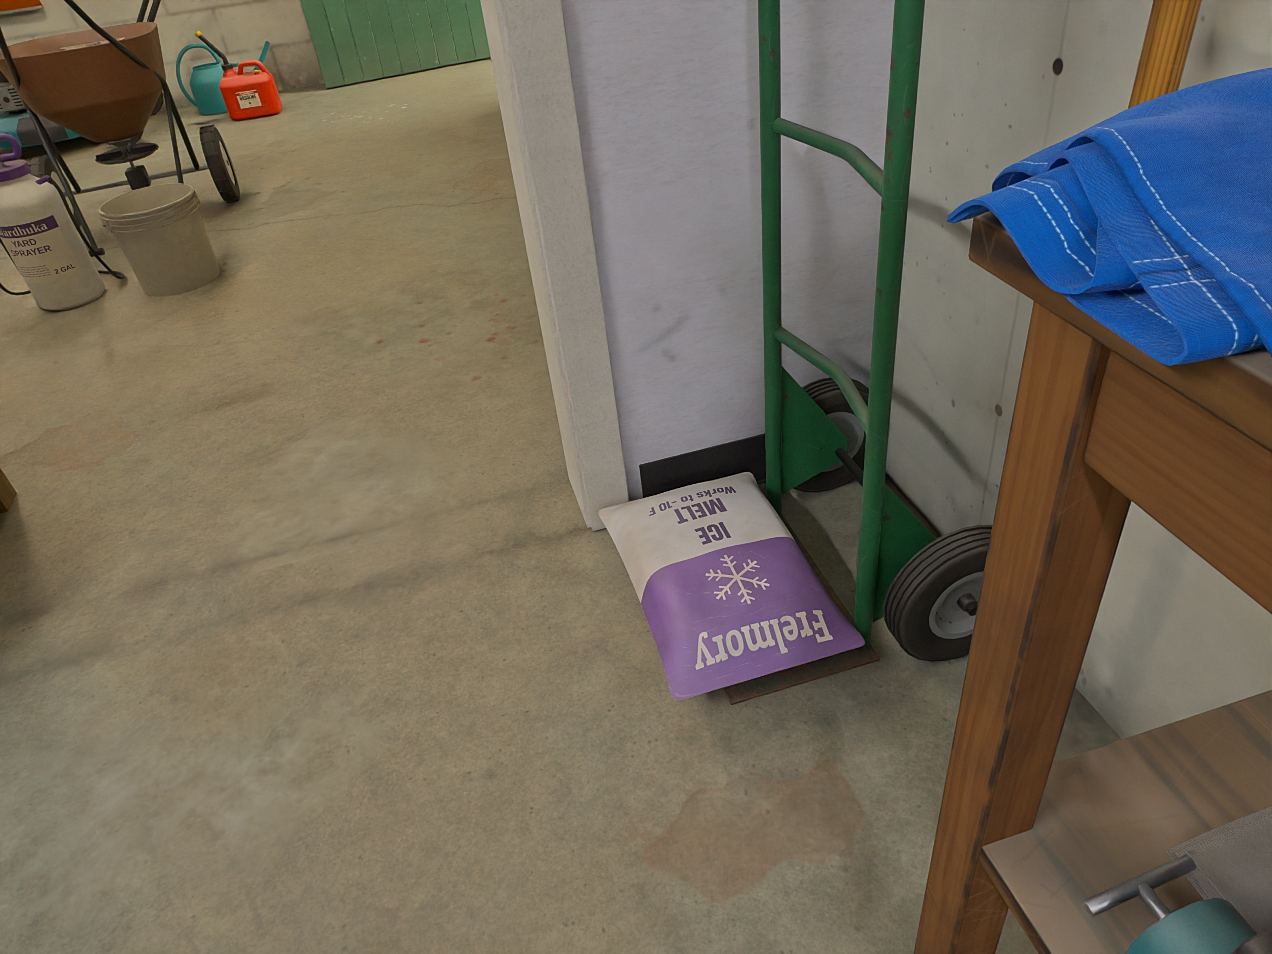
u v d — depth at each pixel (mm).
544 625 1292
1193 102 309
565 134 1082
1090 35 830
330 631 1328
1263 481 263
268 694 1240
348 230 2731
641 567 1215
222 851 1049
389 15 4323
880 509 1041
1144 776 531
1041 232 284
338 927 960
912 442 1372
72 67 2592
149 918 991
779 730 1104
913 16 724
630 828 1018
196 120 4160
